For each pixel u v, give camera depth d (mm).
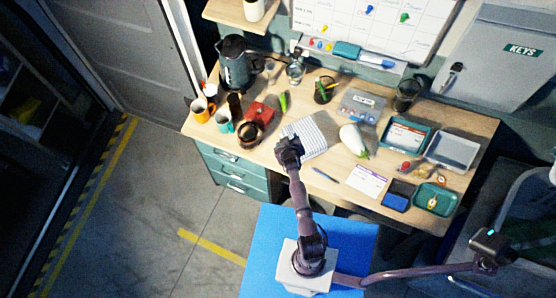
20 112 2625
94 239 2894
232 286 2578
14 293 2977
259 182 2142
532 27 1111
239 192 2556
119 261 2812
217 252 2644
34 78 3063
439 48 1384
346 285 1468
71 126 3124
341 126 1701
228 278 2594
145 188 2863
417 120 1626
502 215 1431
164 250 2741
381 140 1642
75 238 2935
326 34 1557
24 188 3133
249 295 1720
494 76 1287
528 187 1519
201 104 1831
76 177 3027
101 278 2824
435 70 1482
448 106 1606
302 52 1735
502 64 1234
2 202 3163
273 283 1703
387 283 2348
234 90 1835
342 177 1662
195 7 1823
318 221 1702
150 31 1721
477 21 1151
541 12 1112
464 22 1252
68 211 2994
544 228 1555
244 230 2624
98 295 2807
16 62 2310
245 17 1535
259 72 1771
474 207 1668
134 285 2751
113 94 2705
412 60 1468
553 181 1119
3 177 3205
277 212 1754
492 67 1259
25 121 2675
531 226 1576
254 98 1826
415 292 2301
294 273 1519
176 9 1561
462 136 1572
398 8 1297
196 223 2717
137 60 2065
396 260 2358
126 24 1765
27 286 2969
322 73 1765
